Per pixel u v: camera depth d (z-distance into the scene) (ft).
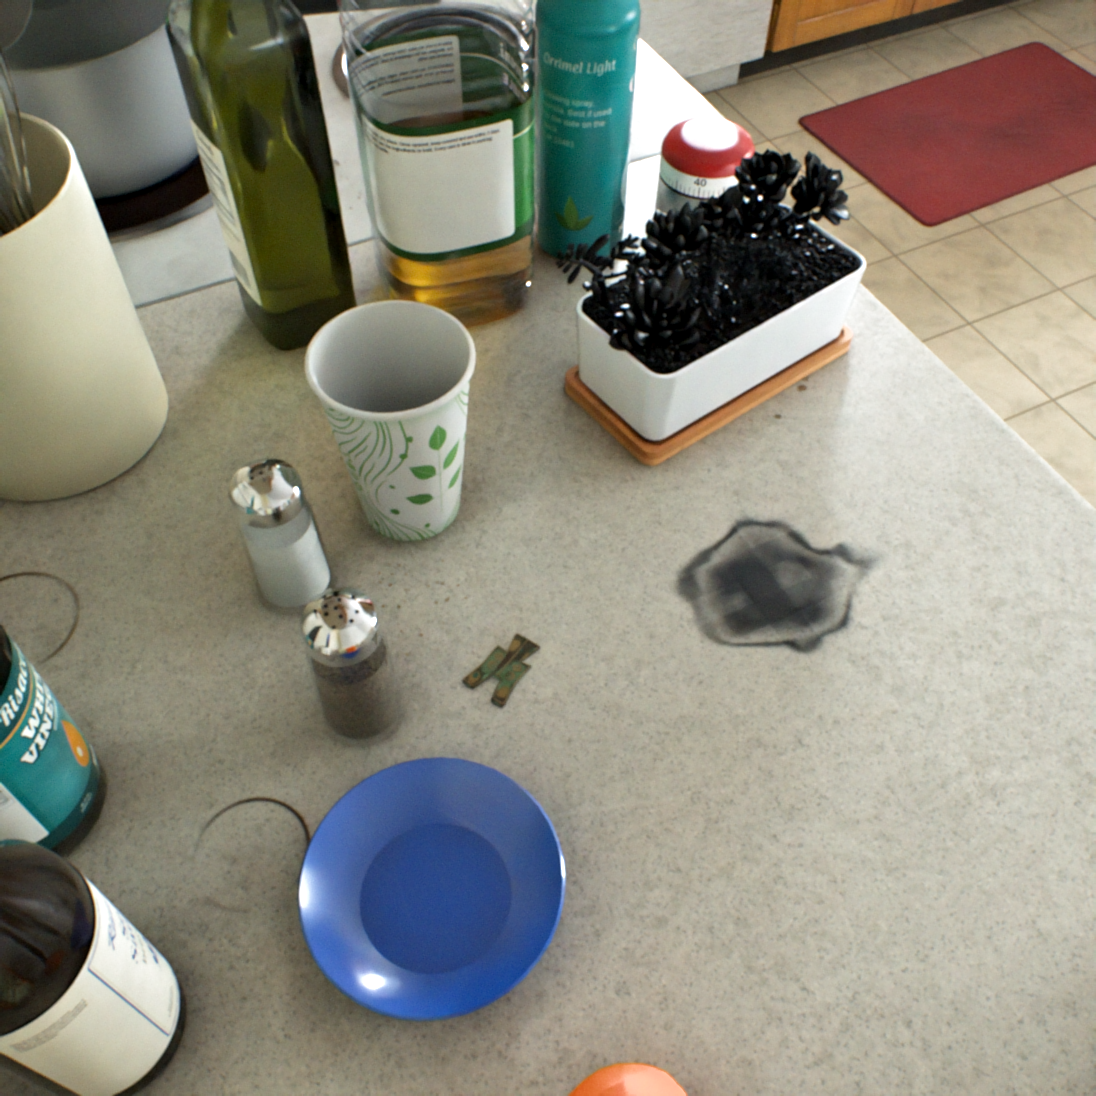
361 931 1.453
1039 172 7.665
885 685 1.711
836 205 2.033
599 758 1.630
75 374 1.756
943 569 1.850
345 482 1.954
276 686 1.699
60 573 1.826
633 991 1.427
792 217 2.062
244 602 1.794
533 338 2.191
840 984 1.435
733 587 1.821
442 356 1.759
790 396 2.098
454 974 1.419
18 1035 1.048
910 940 1.471
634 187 2.505
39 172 1.810
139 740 1.640
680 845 1.549
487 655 1.737
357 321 1.714
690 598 1.808
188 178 2.630
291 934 1.467
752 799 1.592
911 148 7.828
